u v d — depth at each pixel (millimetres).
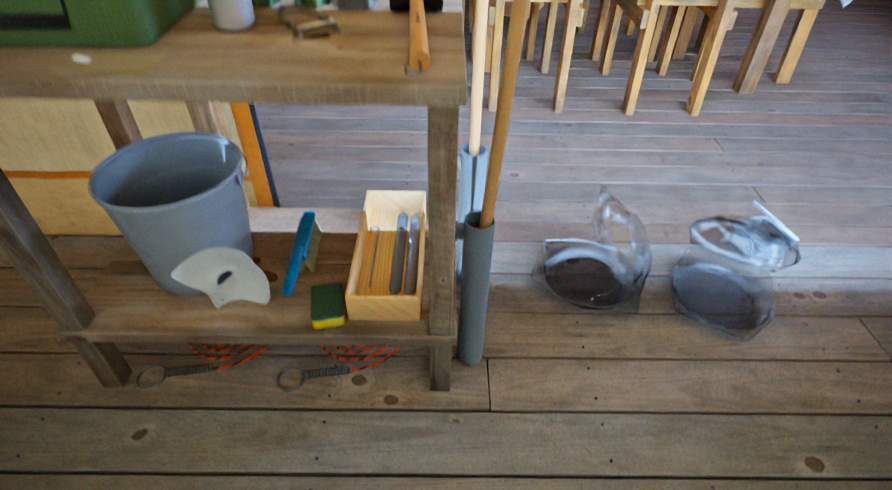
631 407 1129
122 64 713
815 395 1160
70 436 1057
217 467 1013
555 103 2187
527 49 2614
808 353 1249
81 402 1116
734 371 1206
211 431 1070
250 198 1451
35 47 759
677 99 2325
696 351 1248
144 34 758
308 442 1055
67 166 1387
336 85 680
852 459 1046
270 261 1183
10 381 1153
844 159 1948
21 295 1351
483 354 1231
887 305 1375
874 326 1318
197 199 936
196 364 1196
